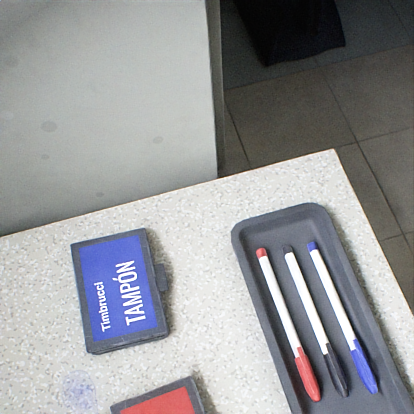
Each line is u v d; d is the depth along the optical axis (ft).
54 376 1.315
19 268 1.431
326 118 4.619
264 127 4.589
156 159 1.555
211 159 1.644
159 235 1.464
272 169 1.544
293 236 1.448
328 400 1.275
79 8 1.014
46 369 1.322
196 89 1.326
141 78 1.234
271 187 1.520
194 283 1.407
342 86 4.755
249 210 1.491
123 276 1.358
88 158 1.453
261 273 1.407
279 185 1.522
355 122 4.598
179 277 1.414
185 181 1.718
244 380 1.304
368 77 4.791
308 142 4.522
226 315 1.371
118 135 1.400
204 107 1.400
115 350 1.338
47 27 1.031
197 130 1.484
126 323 1.308
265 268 1.376
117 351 1.337
